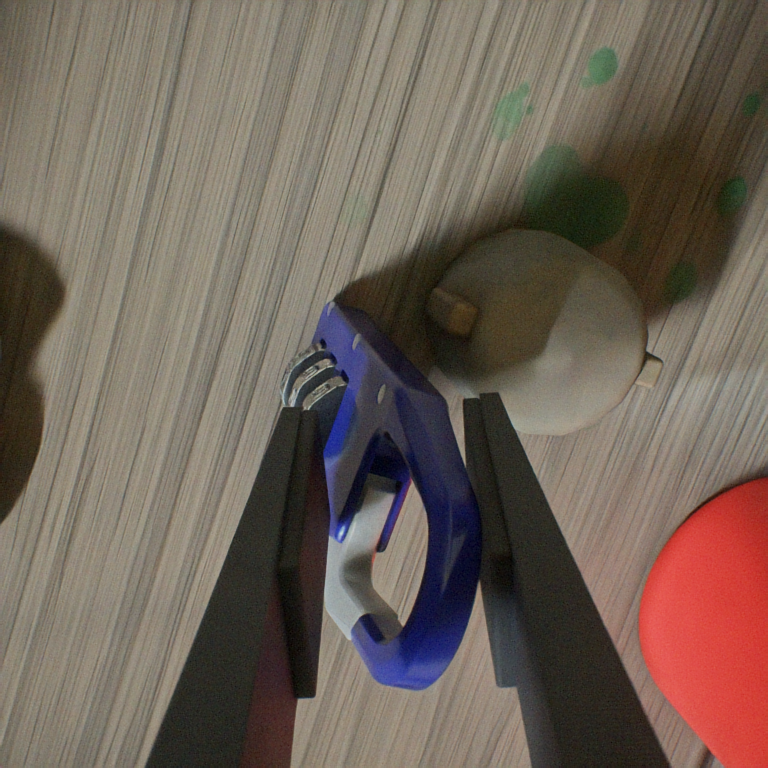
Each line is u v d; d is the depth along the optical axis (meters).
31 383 0.158
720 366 0.182
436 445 0.105
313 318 0.164
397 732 0.192
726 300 0.178
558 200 0.167
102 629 0.173
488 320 0.147
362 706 0.189
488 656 0.191
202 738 0.070
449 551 0.093
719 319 0.179
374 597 0.115
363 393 0.127
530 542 0.088
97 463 0.164
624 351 0.152
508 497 0.095
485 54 0.157
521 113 0.161
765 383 0.185
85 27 0.145
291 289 0.162
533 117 0.162
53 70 0.146
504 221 0.166
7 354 0.156
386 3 0.152
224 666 0.077
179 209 0.155
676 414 0.183
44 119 0.147
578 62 0.160
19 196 0.150
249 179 0.155
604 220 0.169
